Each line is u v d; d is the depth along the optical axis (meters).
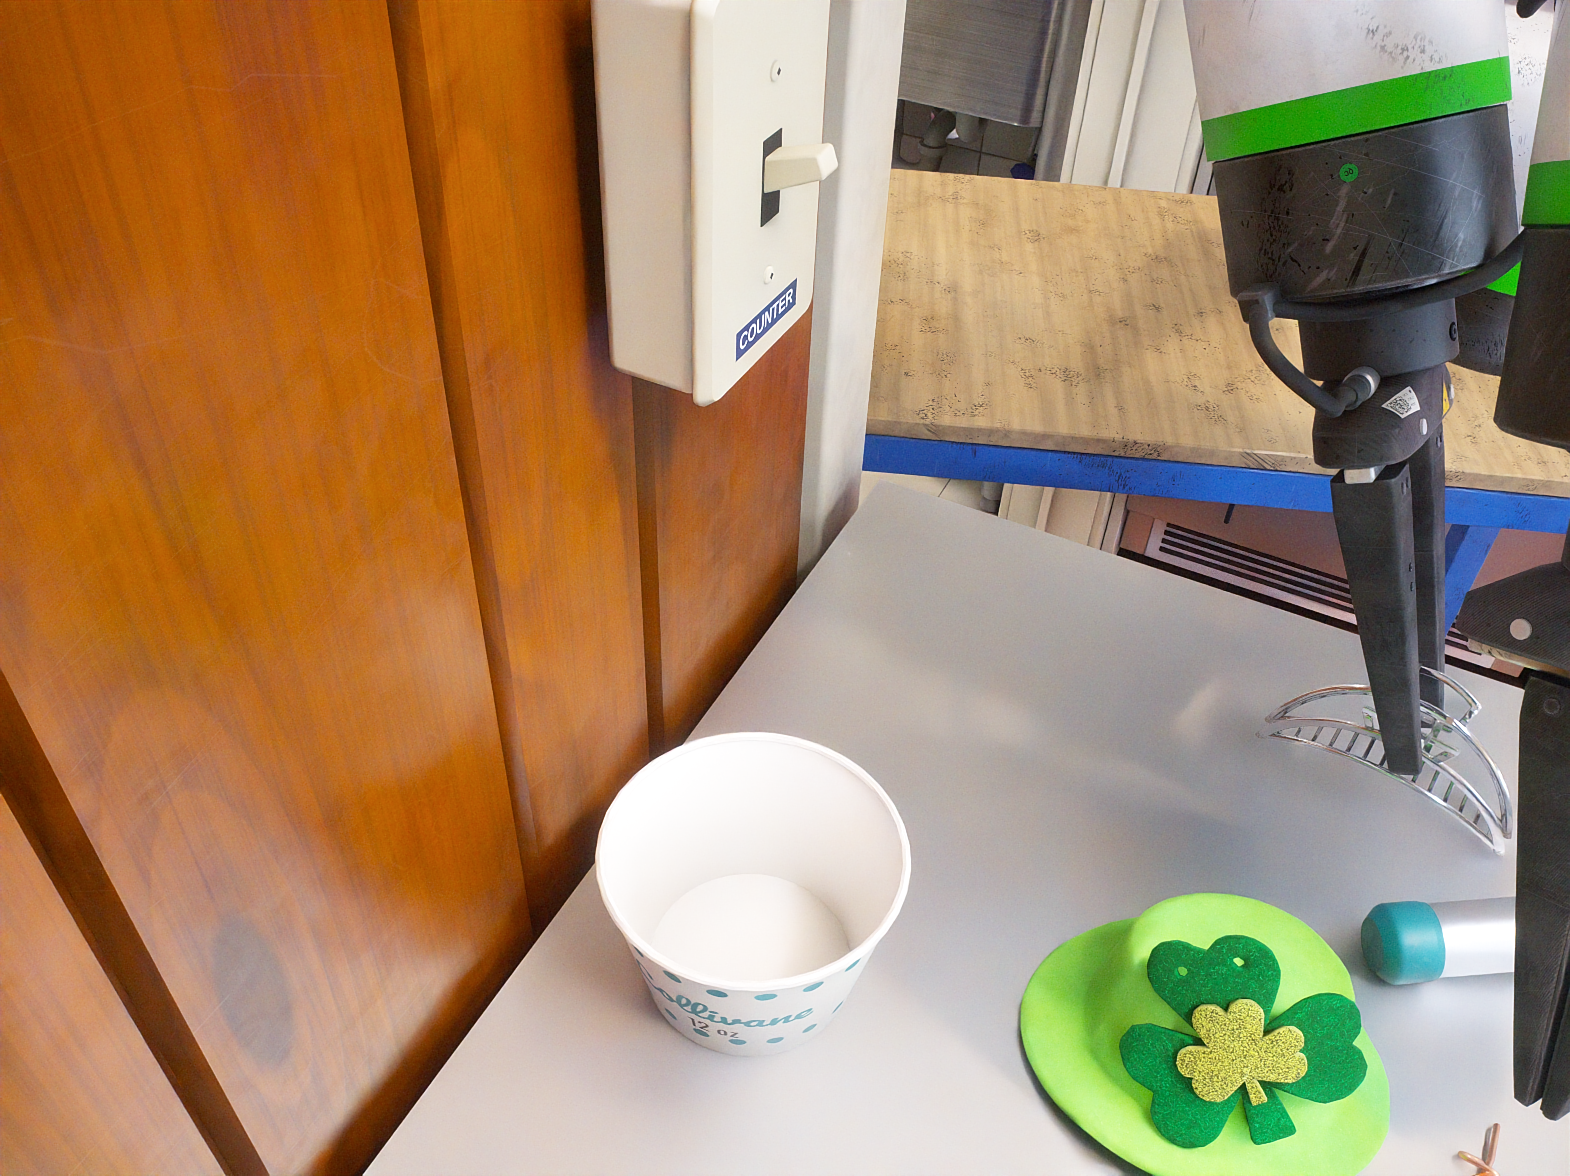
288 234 0.263
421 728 0.372
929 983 0.470
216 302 0.251
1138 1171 0.420
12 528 0.225
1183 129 1.514
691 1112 0.430
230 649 0.288
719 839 0.485
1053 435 0.940
